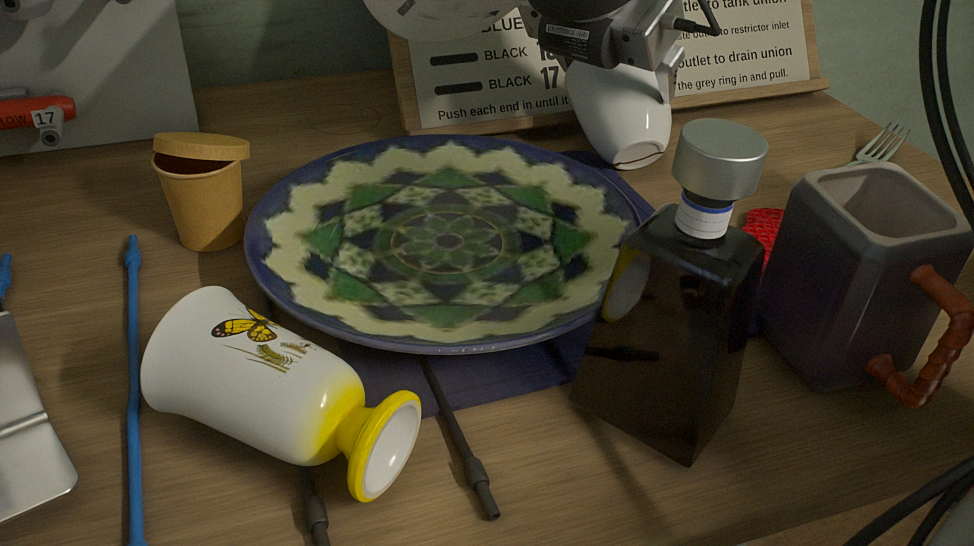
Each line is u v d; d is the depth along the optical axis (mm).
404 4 452
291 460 420
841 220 456
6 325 427
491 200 649
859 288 451
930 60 393
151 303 566
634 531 422
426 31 471
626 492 443
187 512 425
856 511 1295
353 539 414
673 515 431
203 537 413
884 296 454
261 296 567
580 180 655
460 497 437
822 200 469
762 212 673
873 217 520
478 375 509
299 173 644
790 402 502
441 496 437
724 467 458
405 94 748
